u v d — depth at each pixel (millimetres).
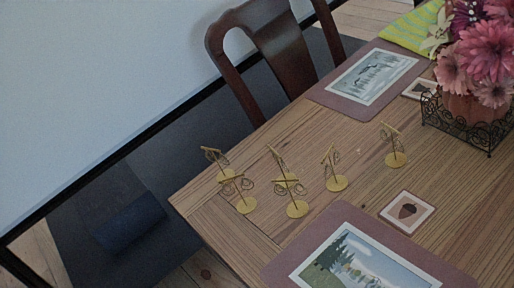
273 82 2260
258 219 897
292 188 931
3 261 1098
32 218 1119
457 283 646
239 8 1107
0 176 1000
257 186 970
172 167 1999
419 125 945
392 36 1211
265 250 831
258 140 1090
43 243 2254
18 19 896
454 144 870
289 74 1244
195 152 2028
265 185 965
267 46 1184
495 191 752
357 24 2913
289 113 1132
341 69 1197
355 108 1053
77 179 1152
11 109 961
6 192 1024
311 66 1291
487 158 813
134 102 1154
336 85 1149
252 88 2282
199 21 1177
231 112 2178
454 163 834
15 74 938
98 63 1053
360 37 2772
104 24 1024
